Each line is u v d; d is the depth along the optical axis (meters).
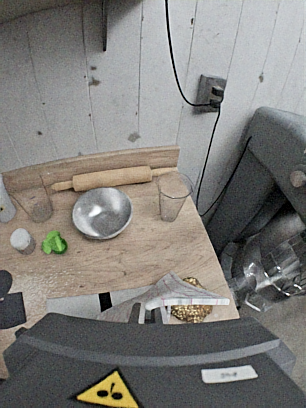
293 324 1.033
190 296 0.130
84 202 0.523
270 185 0.597
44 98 0.401
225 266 0.860
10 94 0.351
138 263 0.470
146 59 0.389
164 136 0.612
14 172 0.531
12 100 0.367
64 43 0.300
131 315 0.099
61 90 0.400
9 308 0.349
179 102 0.516
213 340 0.052
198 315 0.365
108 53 0.354
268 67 0.429
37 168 0.549
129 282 0.438
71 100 0.433
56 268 0.442
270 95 0.524
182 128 0.599
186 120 0.575
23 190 0.599
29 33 0.244
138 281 0.441
